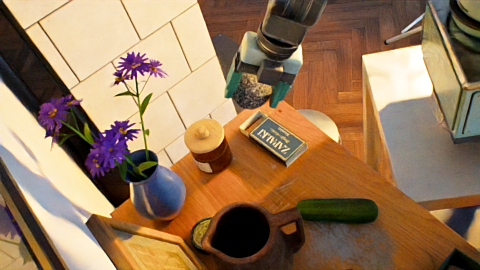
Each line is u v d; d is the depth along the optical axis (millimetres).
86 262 537
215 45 2628
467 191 979
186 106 1808
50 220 526
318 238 915
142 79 1602
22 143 793
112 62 1496
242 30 2656
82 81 1466
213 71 1791
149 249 822
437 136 1064
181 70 1688
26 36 1736
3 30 3114
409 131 1085
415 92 1142
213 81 1822
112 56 1478
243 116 1119
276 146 1026
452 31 910
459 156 1026
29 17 1251
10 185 336
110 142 693
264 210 778
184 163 1077
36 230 310
